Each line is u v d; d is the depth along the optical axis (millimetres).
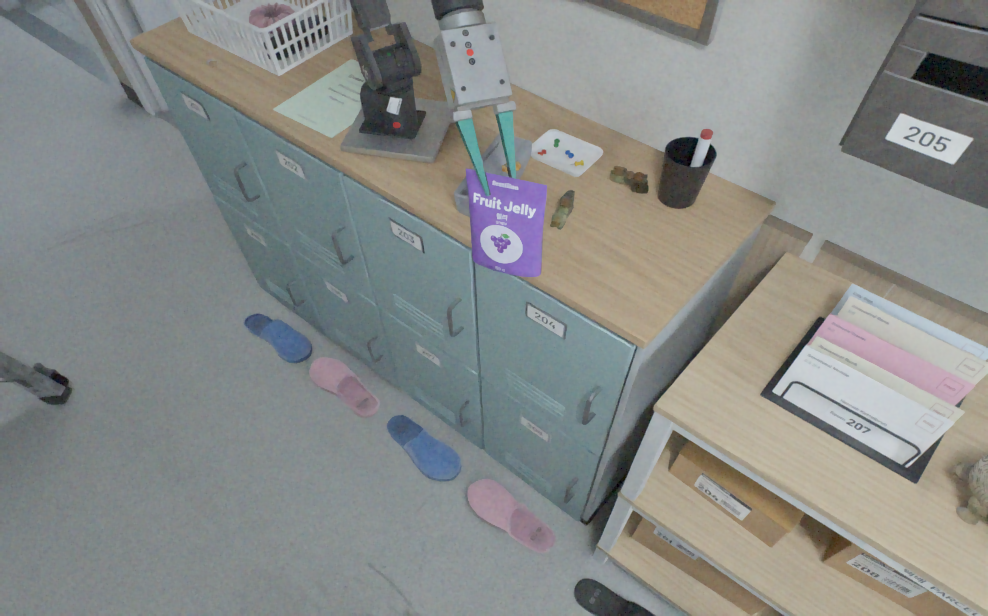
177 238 2379
